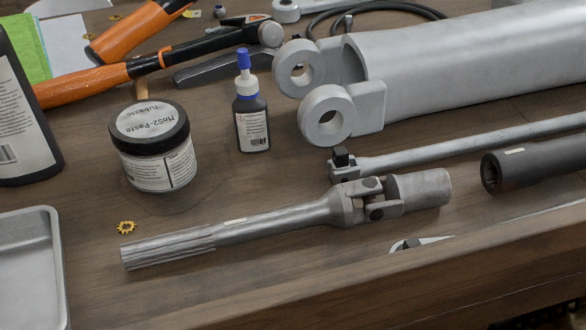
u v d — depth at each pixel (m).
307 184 0.567
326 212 0.505
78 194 0.562
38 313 0.470
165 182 0.547
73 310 0.475
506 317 0.512
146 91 0.659
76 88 0.630
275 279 0.494
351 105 0.547
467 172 0.576
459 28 0.580
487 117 0.632
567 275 0.491
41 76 0.678
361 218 0.529
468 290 0.455
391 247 0.491
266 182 0.570
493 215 0.539
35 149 0.546
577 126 0.604
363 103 0.551
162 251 0.487
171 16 0.711
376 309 0.432
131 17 0.678
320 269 0.500
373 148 0.601
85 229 0.532
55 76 0.689
